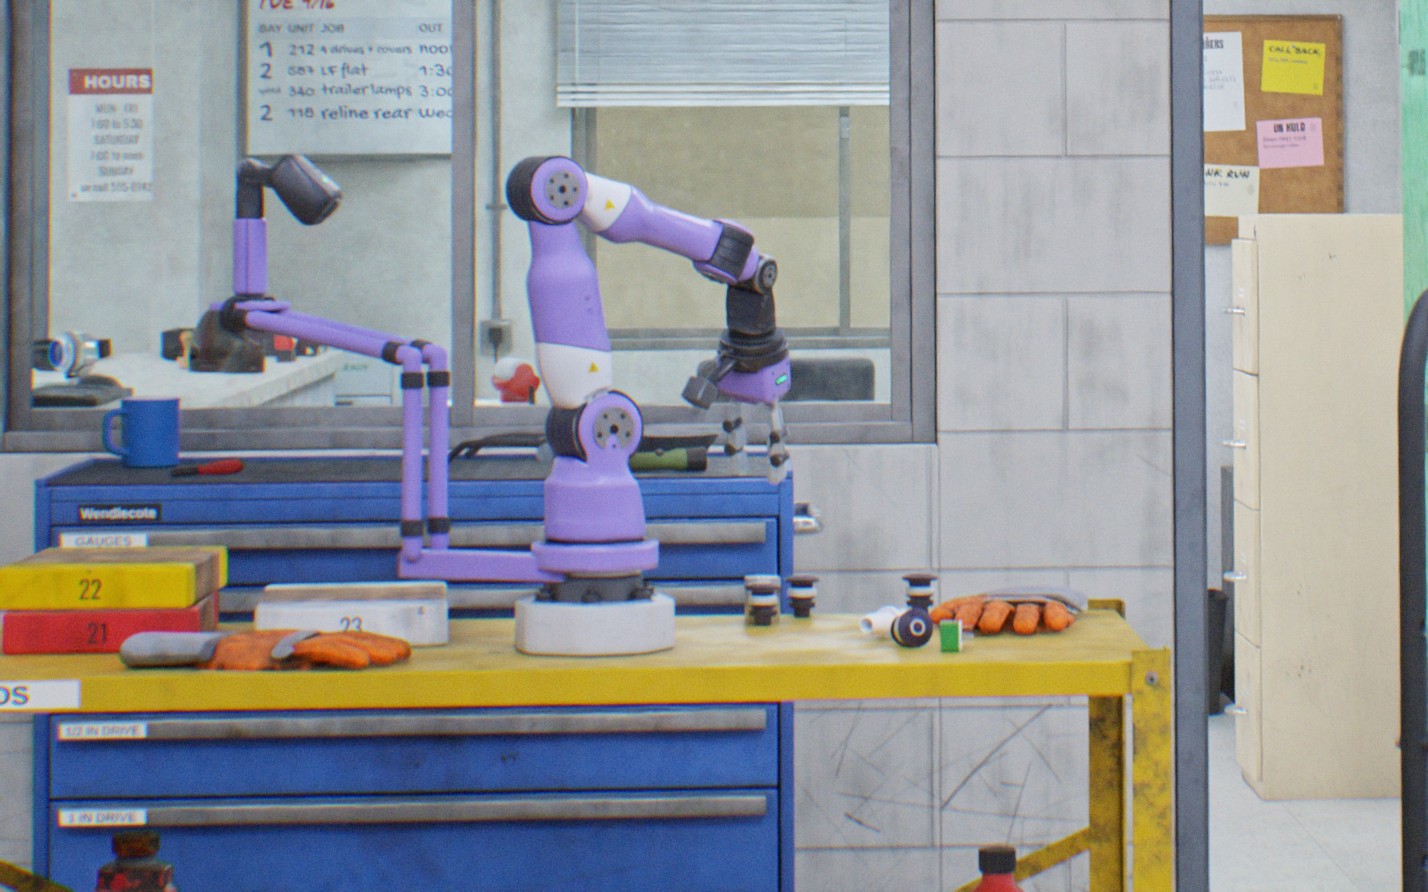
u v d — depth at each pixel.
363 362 11.161
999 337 6.312
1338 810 9.444
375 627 4.049
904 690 3.879
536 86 11.628
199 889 5.621
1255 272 9.659
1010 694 3.887
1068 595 4.304
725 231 4.107
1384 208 11.806
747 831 5.684
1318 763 9.614
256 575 5.646
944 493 6.294
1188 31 6.347
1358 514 9.647
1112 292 6.329
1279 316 9.654
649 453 5.822
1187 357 6.324
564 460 4.016
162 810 5.589
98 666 3.902
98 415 6.261
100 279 11.507
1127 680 3.896
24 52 6.276
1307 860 8.736
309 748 5.641
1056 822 6.286
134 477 5.778
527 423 6.280
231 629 4.232
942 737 6.277
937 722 6.279
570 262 4.002
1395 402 9.666
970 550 6.294
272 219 11.552
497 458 6.142
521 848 5.658
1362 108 11.814
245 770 5.633
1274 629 9.619
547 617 3.970
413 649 4.033
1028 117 6.331
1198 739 6.299
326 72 11.569
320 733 5.610
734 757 5.687
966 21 6.330
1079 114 6.337
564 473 4.007
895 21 6.353
